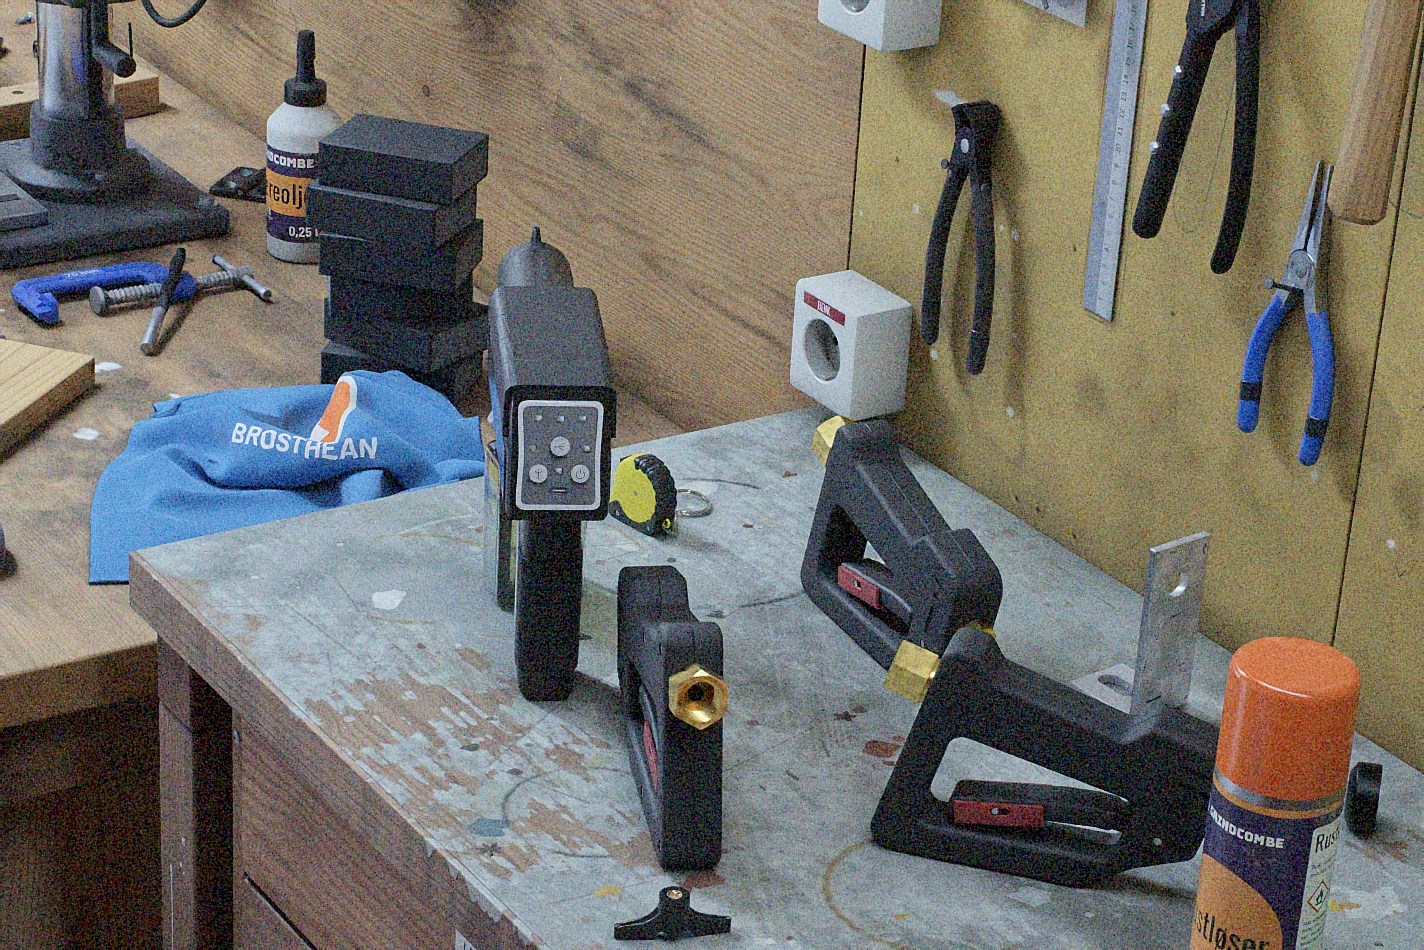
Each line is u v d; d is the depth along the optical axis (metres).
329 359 2.308
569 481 1.667
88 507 2.130
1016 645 1.832
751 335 2.201
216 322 2.422
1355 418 1.723
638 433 2.284
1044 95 1.891
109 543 2.077
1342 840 1.659
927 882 1.601
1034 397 1.952
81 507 2.130
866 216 2.063
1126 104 1.828
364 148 2.244
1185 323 1.823
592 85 2.315
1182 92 1.746
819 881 1.596
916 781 1.605
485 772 1.673
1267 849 1.402
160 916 2.178
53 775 2.011
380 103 2.594
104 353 2.358
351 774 1.673
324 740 1.695
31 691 1.937
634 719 1.689
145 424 2.209
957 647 1.575
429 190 2.237
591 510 1.675
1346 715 1.383
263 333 2.408
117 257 2.527
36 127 2.574
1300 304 1.742
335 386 2.276
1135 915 1.584
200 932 1.914
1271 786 1.390
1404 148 1.656
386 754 1.684
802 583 1.871
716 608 1.852
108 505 2.125
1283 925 1.417
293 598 1.835
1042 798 1.598
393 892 1.686
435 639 1.800
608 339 2.362
